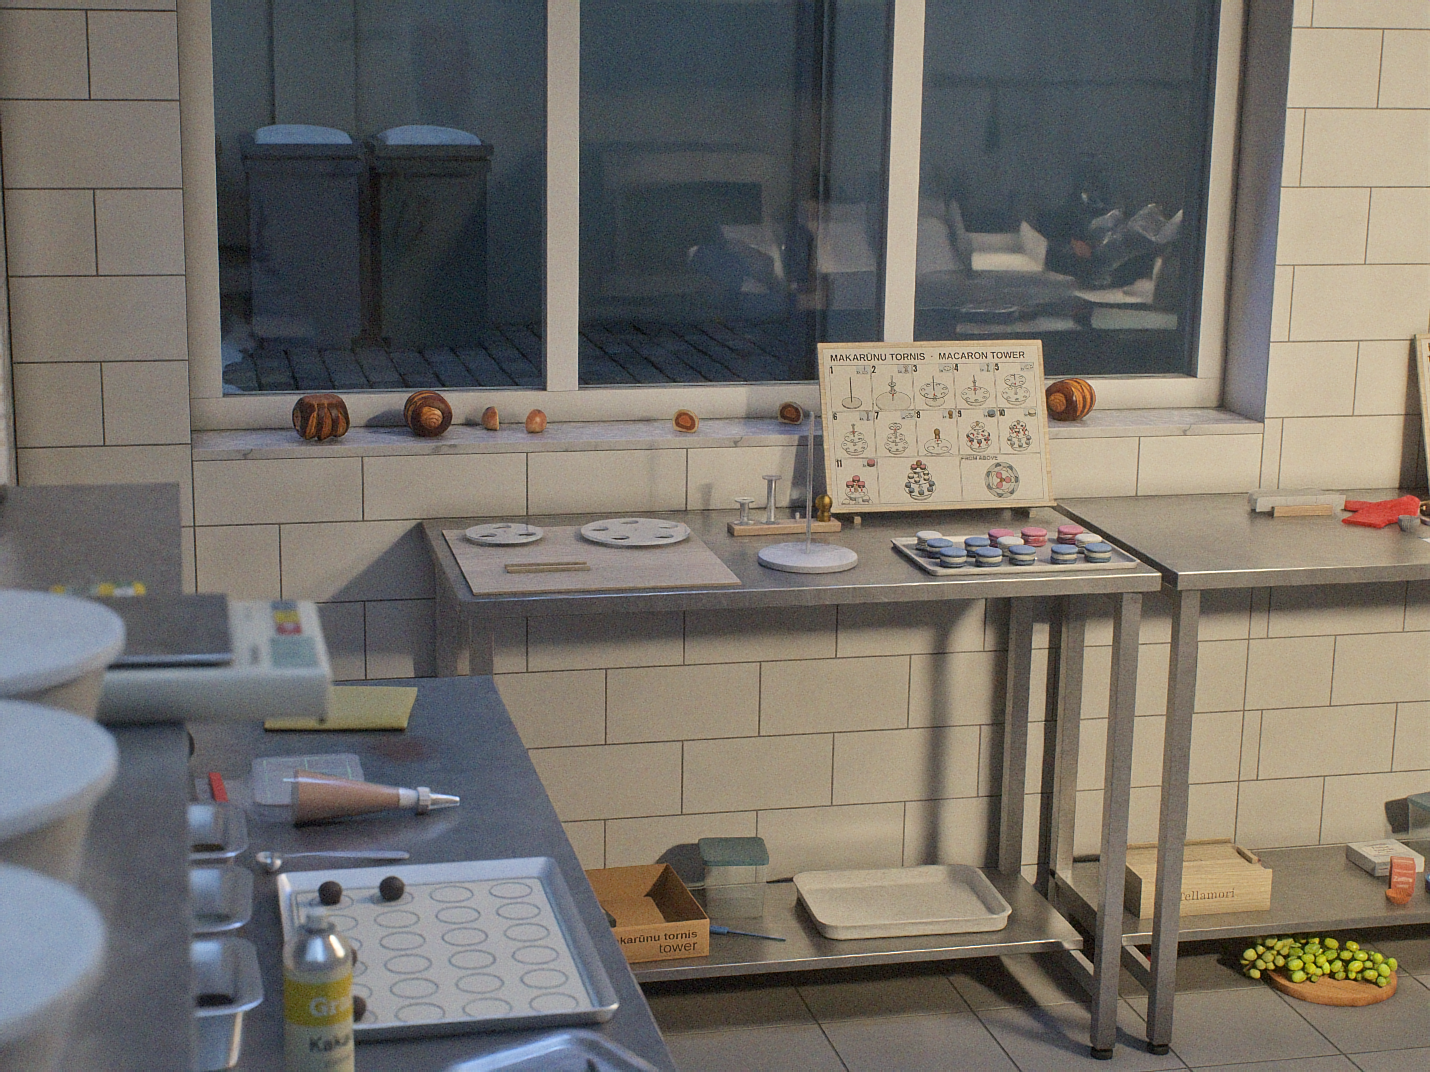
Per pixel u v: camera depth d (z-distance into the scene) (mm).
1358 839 4882
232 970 2208
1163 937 4173
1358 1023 4371
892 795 4627
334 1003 1975
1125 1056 4218
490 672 3792
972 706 4622
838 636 4527
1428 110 4553
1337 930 4810
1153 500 4568
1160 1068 4173
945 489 4382
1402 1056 4236
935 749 4625
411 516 4291
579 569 3909
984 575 3948
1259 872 4463
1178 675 4064
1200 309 4752
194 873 2391
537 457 4319
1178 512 4464
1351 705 4810
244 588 4254
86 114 4013
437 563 4033
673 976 4171
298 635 1525
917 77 4511
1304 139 4510
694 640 4465
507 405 4478
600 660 4432
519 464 4314
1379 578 4078
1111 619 4646
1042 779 4691
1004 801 4626
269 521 4237
